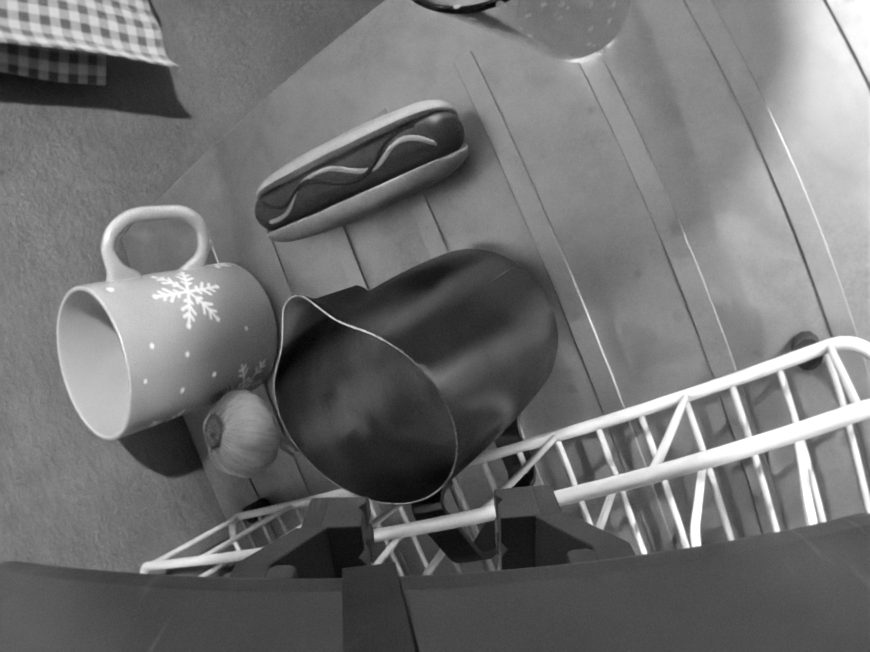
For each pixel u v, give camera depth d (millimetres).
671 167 262
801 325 244
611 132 273
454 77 308
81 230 481
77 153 497
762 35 228
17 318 409
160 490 466
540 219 298
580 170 284
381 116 308
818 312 239
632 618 84
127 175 539
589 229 288
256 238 402
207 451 478
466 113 309
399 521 384
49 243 451
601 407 300
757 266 250
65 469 404
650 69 257
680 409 235
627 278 283
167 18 645
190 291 357
